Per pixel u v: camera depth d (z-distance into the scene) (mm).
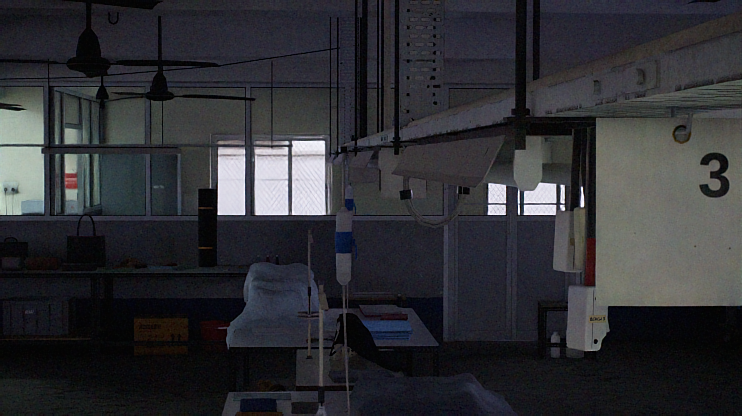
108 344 12067
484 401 5466
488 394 5652
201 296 13197
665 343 13254
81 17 9828
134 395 10277
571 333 1241
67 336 12184
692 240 947
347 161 6482
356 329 6759
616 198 947
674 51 751
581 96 1001
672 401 10076
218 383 10834
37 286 13102
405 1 2975
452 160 1707
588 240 1234
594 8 6874
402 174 2343
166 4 6748
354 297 12781
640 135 946
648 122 946
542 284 13416
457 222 13333
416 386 5481
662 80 776
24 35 9809
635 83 811
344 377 6376
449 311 13340
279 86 13165
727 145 950
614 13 6887
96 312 12047
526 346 13019
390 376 6415
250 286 8770
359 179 5866
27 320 12251
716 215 949
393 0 6813
